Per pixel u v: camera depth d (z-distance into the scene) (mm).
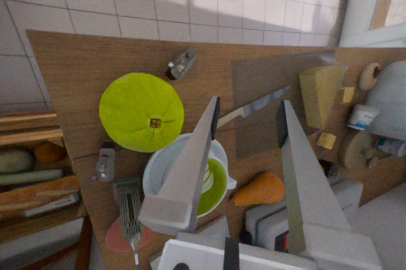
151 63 254
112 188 278
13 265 618
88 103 234
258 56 333
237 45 307
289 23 1438
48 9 824
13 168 512
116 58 234
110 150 224
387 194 860
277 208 435
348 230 71
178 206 79
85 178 257
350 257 65
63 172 577
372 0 1510
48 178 546
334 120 507
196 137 109
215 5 1140
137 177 288
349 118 524
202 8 1109
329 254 66
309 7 1484
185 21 1085
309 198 81
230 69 314
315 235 70
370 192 778
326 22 1617
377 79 533
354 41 1646
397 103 489
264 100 360
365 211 760
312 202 80
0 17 775
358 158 585
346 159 555
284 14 1393
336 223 74
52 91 216
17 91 850
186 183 89
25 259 634
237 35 1263
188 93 291
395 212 753
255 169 416
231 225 432
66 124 230
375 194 810
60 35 206
